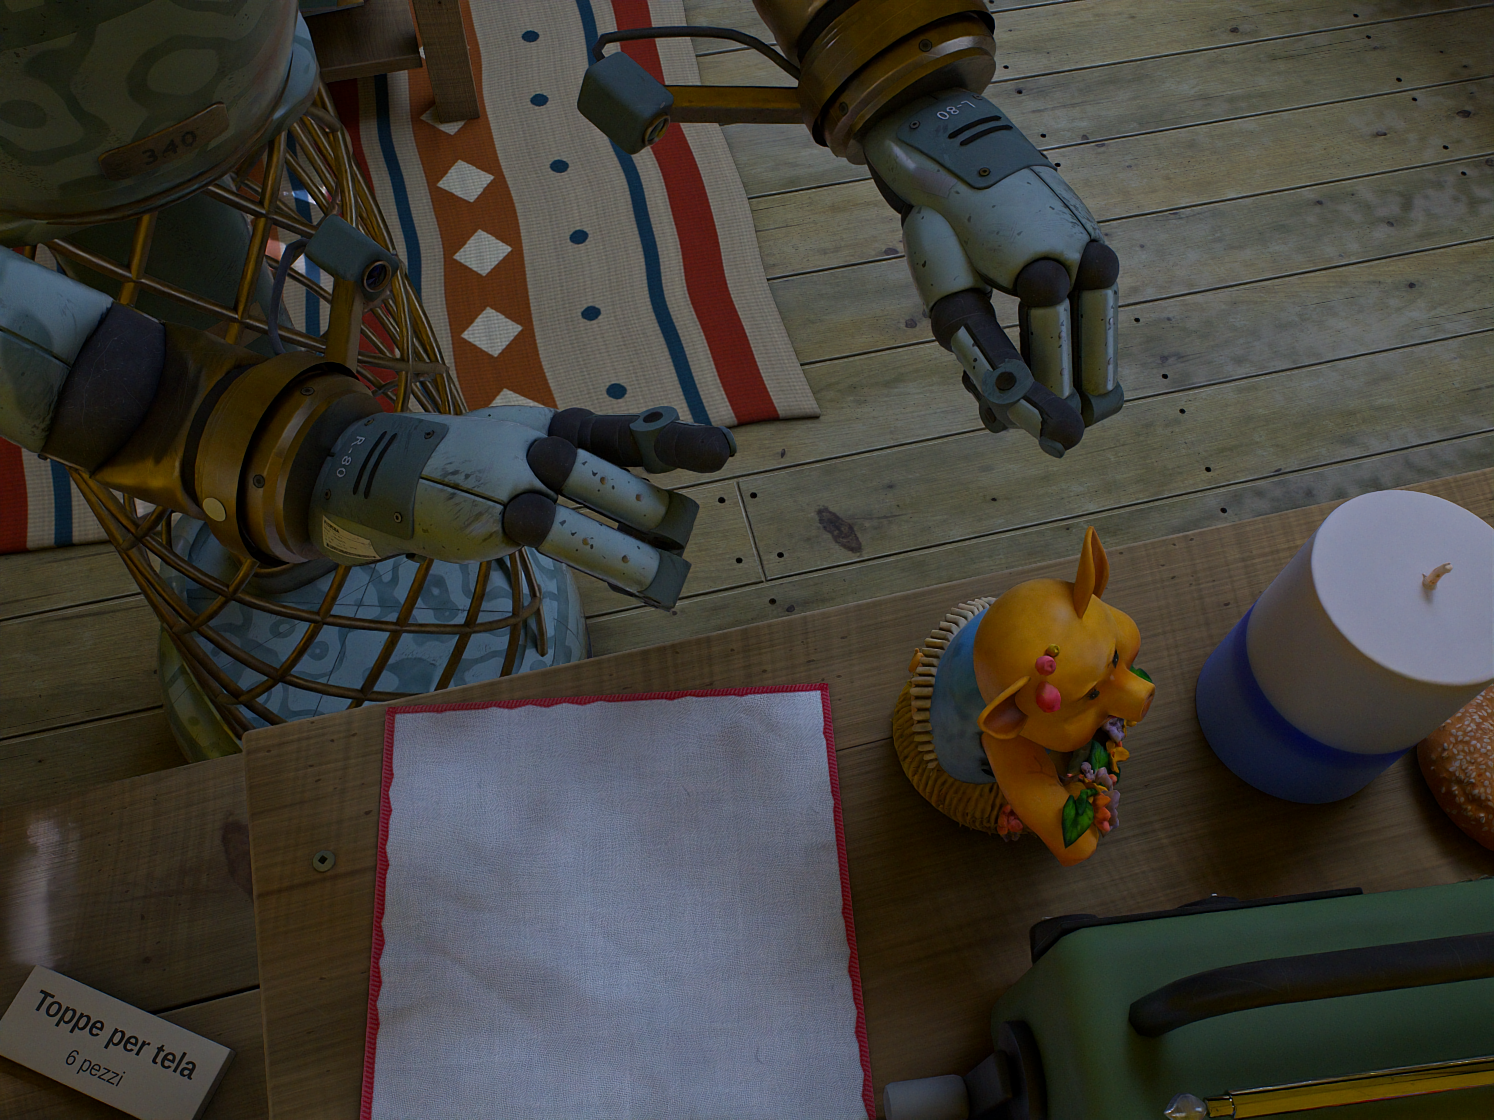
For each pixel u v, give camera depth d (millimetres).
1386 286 1669
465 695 523
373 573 1223
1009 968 478
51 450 404
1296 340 1623
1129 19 1900
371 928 478
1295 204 1733
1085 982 362
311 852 491
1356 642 420
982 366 372
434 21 1612
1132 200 1728
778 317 1602
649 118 403
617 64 407
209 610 891
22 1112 741
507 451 358
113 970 780
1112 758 460
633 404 1533
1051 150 1775
